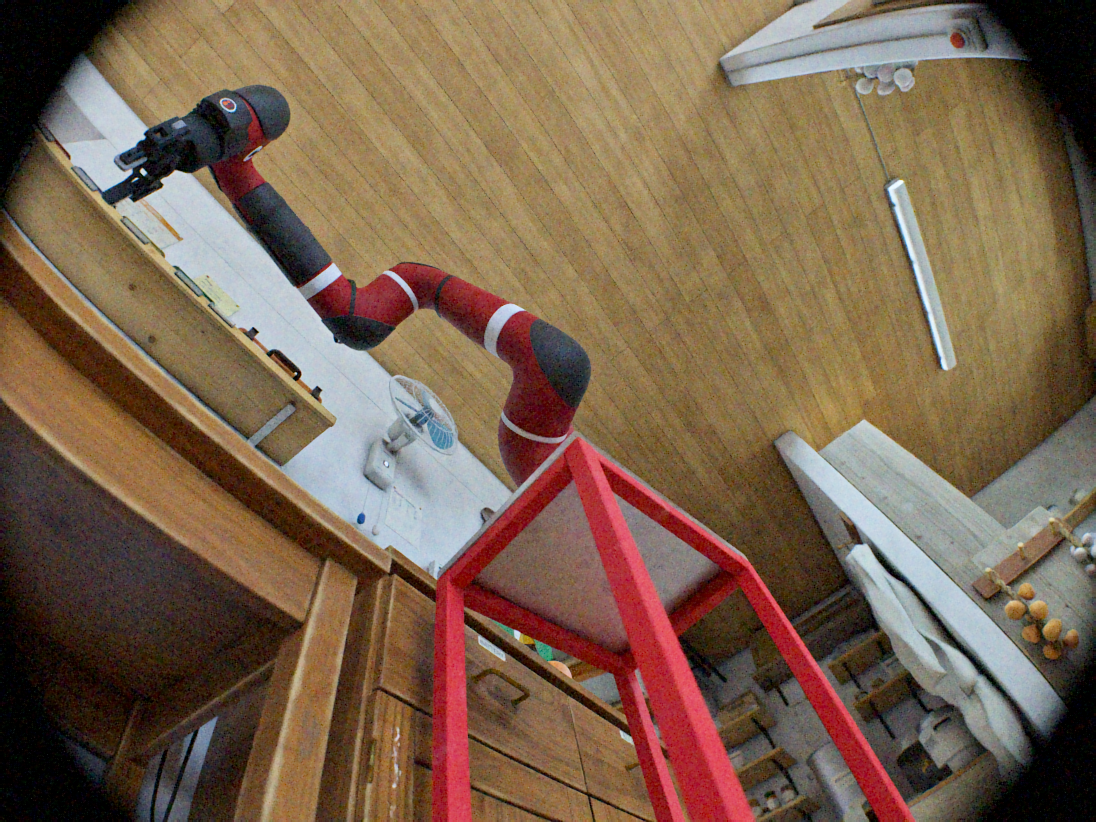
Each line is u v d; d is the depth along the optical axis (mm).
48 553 502
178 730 538
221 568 442
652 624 394
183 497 451
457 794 457
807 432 2842
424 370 2310
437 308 1044
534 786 709
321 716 421
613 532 491
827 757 2588
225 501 494
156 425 460
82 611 546
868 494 2252
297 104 1752
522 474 961
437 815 443
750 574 764
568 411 947
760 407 2708
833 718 561
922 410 2922
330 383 1790
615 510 532
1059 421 3228
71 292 412
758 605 725
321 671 454
